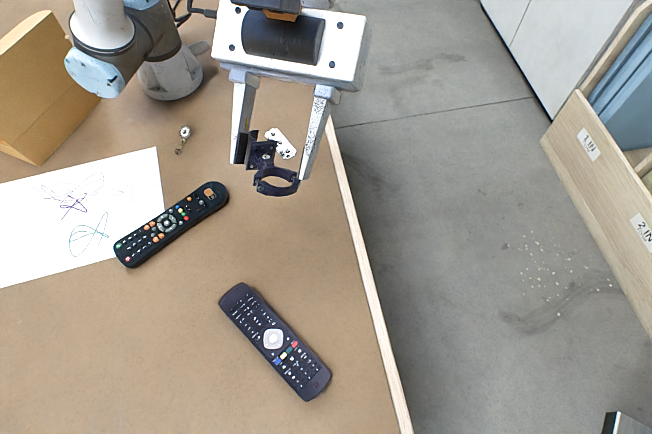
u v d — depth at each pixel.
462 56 2.030
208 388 0.577
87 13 0.568
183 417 0.559
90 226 0.704
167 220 0.682
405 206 1.623
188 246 0.683
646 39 1.263
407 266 1.501
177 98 0.843
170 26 0.751
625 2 1.282
